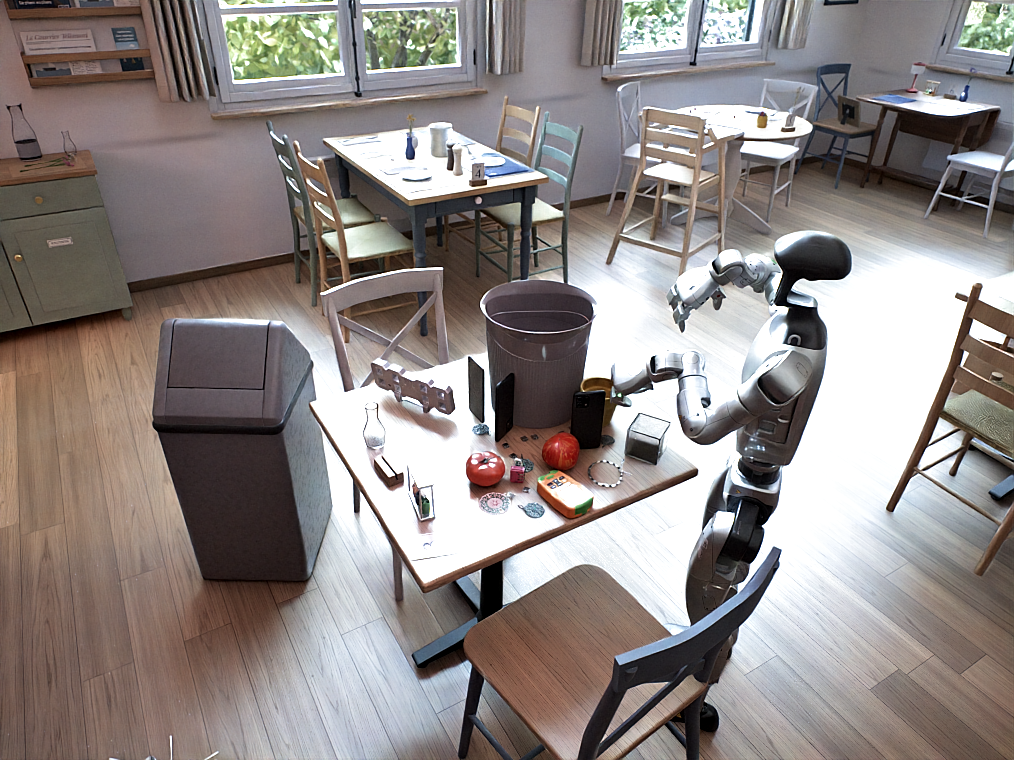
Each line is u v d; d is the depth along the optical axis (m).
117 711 1.900
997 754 1.842
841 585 2.309
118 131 3.624
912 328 3.817
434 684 1.984
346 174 4.103
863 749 1.847
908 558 2.414
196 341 1.955
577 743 1.378
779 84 5.170
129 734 1.847
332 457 2.816
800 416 1.383
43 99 3.405
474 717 1.682
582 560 2.381
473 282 4.212
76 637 2.093
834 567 2.374
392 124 4.337
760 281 1.619
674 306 1.663
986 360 2.155
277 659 2.042
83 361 3.390
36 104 3.400
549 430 1.753
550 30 4.576
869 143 6.235
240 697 1.941
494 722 1.892
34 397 3.130
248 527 2.142
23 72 3.319
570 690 1.473
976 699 1.973
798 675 2.027
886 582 2.323
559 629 1.600
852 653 2.092
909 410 3.162
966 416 2.344
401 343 3.587
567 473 1.617
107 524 2.484
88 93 3.484
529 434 1.738
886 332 3.774
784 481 2.740
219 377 1.940
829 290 4.203
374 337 2.237
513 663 1.524
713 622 1.117
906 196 5.726
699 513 2.582
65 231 3.354
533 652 1.548
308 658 2.047
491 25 4.278
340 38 3.961
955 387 3.282
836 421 3.081
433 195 3.235
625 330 3.743
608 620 1.623
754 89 5.725
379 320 3.790
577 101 4.931
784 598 2.260
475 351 3.533
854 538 2.489
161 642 2.084
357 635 2.116
